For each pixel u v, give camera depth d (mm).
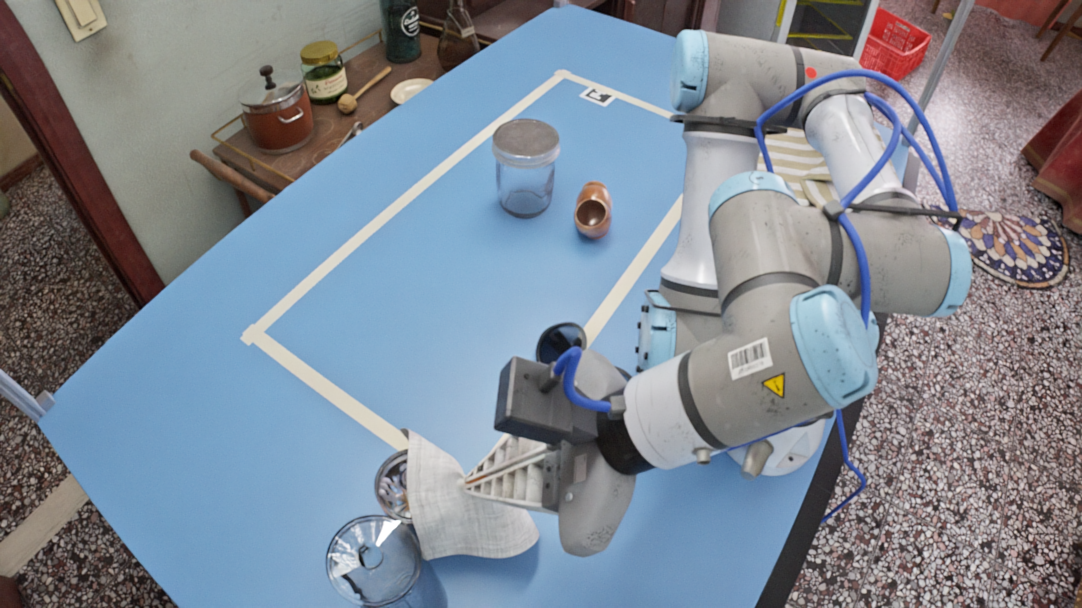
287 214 868
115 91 1026
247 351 716
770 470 618
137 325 735
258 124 1157
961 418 1600
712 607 540
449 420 668
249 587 538
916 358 1744
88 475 596
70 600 1209
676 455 340
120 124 1074
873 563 1340
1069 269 2027
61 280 1880
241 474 616
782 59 459
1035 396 1641
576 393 344
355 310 760
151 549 551
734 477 628
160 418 651
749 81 462
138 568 1286
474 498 502
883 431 1583
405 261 812
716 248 363
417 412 673
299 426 656
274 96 1127
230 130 1351
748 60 459
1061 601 1232
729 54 460
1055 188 2251
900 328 1819
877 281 335
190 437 639
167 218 1303
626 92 1084
